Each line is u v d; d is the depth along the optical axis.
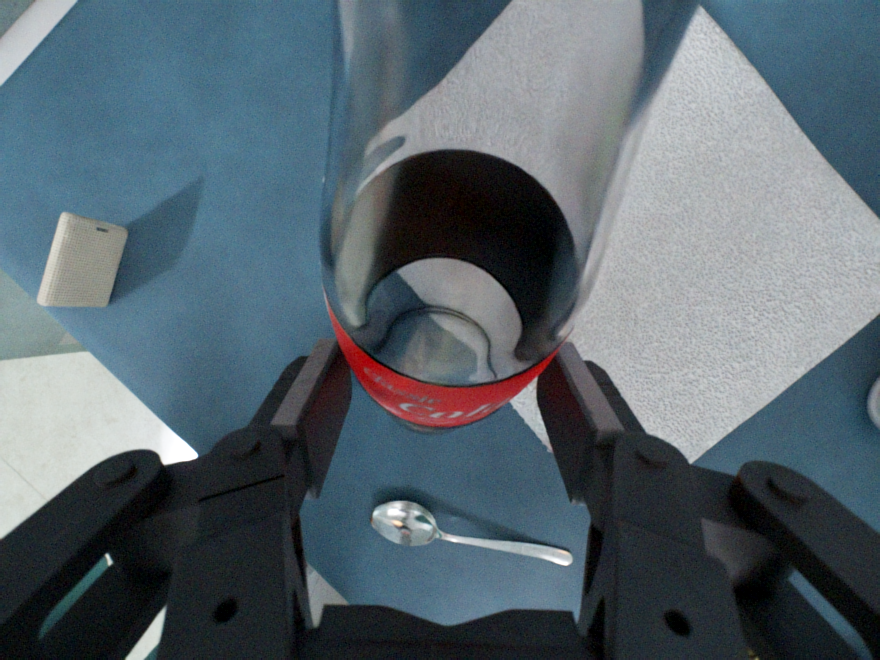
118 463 0.063
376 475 0.264
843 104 0.249
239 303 0.262
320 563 0.271
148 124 0.259
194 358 0.264
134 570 0.066
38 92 0.260
